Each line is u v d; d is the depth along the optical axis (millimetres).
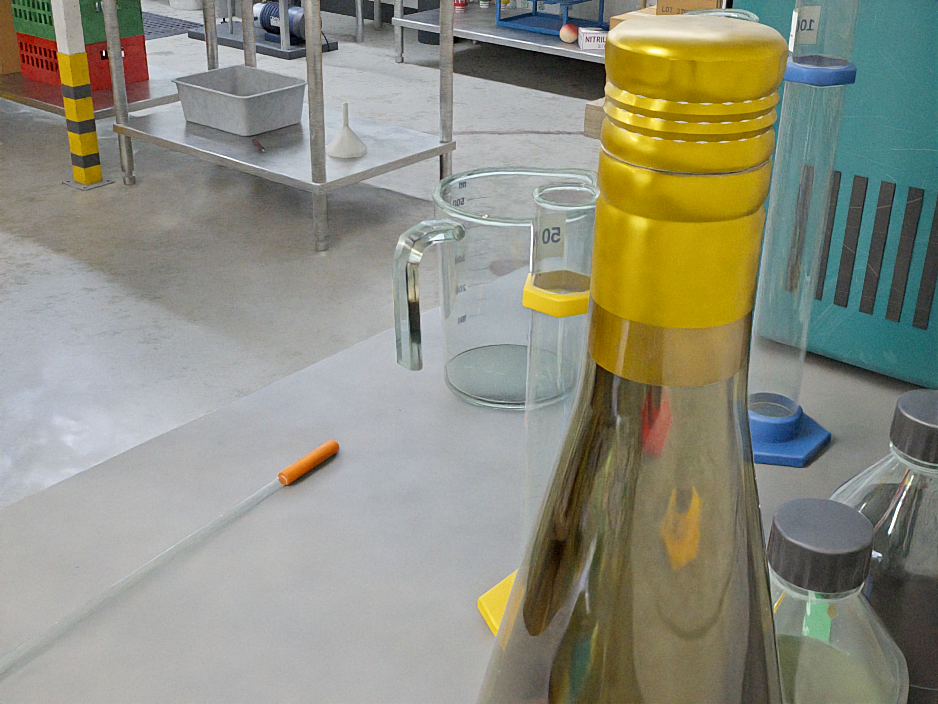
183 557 571
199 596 545
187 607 538
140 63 4311
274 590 550
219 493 621
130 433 2491
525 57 5712
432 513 608
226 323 2982
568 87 5200
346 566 567
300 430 681
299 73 5347
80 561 567
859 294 715
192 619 531
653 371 218
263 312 3044
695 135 199
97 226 3576
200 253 3397
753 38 201
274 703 484
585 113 4487
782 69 203
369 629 526
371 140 3720
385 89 5116
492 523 601
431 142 3712
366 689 493
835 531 357
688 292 211
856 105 678
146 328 2948
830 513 365
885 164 679
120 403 2606
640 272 212
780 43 201
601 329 223
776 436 662
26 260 3328
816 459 662
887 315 708
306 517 603
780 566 360
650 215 208
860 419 703
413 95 5033
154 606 538
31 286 3167
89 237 3494
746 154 203
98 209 3710
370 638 521
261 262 3345
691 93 196
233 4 6455
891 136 671
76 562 567
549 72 5445
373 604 542
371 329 2964
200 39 5916
